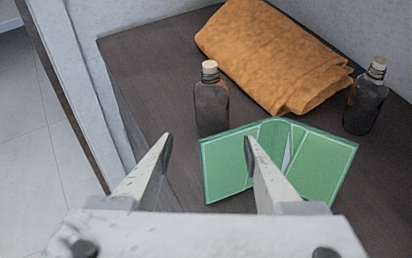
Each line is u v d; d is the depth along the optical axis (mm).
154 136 412
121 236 73
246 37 472
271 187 117
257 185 140
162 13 628
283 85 415
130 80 490
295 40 444
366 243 304
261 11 483
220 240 72
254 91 435
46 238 1089
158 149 154
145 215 80
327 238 73
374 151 378
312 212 94
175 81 482
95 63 633
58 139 1402
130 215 80
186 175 370
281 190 114
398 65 428
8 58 1875
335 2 488
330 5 500
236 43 474
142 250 69
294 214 93
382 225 315
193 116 432
